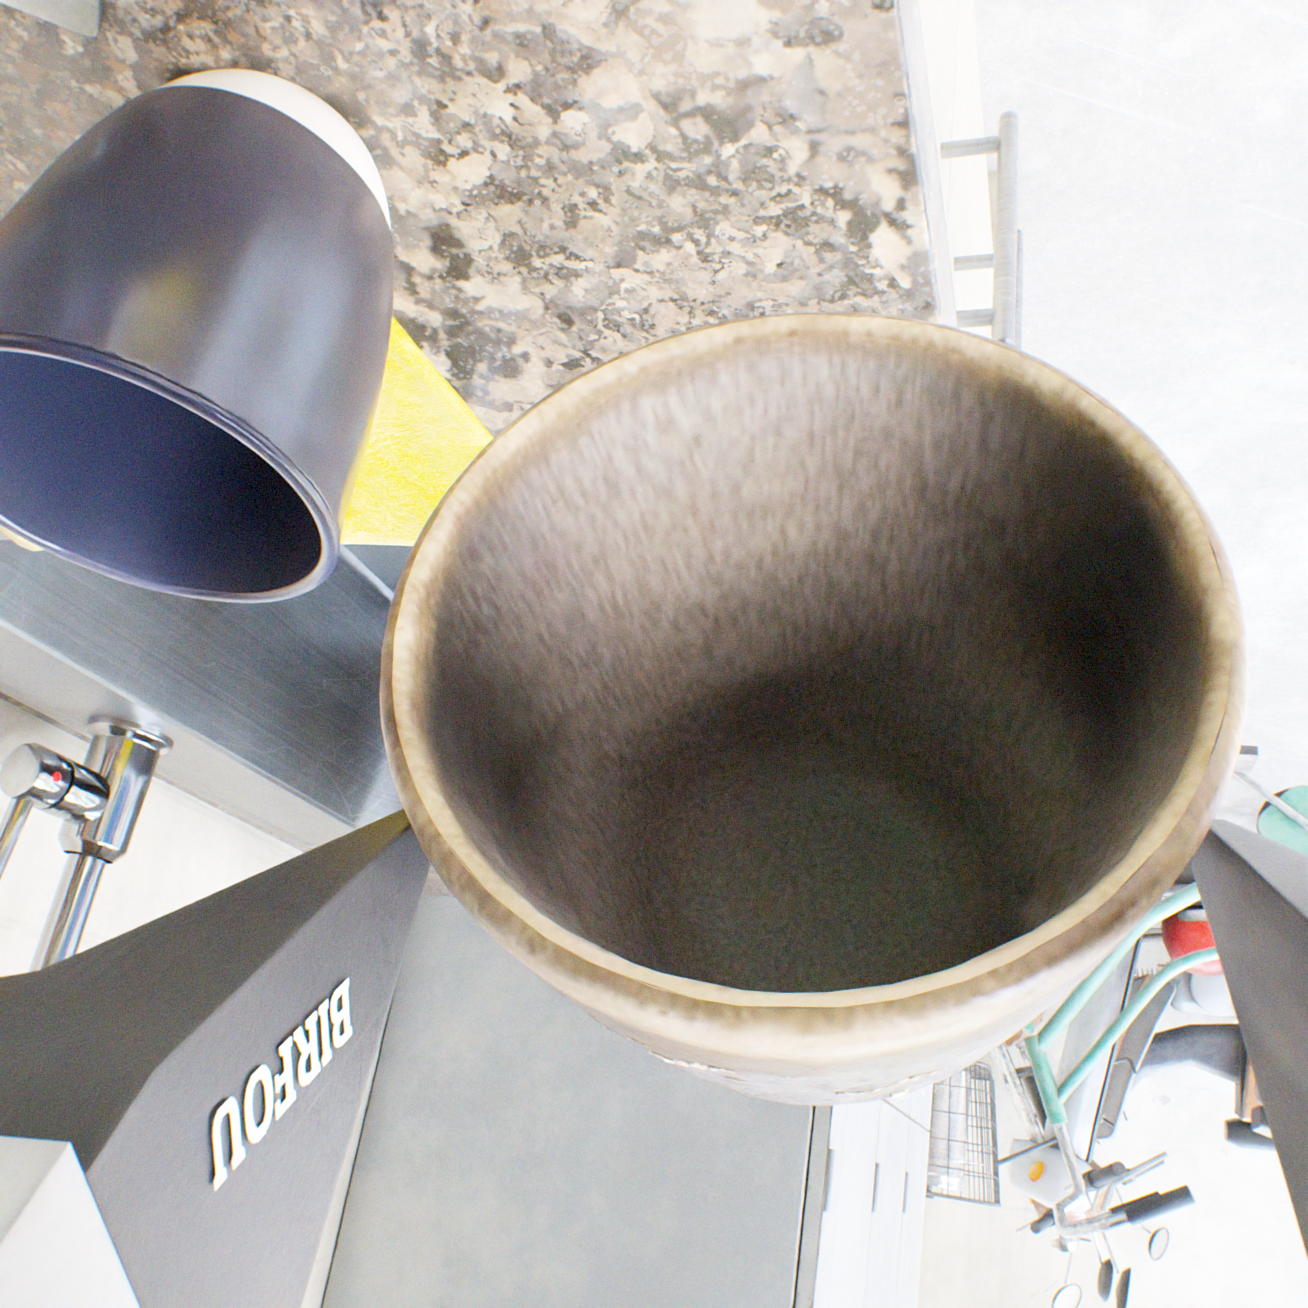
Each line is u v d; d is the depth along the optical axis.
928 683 0.170
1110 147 1.186
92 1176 0.064
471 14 0.216
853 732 0.186
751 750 0.189
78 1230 0.062
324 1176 0.095
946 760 0.176
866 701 0.180
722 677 0.177
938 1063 0.110
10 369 0.233
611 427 0.139
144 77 0.242
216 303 0.193
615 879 0.166
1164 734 0.112
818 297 0.273
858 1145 1.102
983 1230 3.933
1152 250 1.303
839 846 0.185
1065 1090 2.080
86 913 0.673
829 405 0.142
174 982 0.082
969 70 0.861
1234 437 1.583
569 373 0.316
